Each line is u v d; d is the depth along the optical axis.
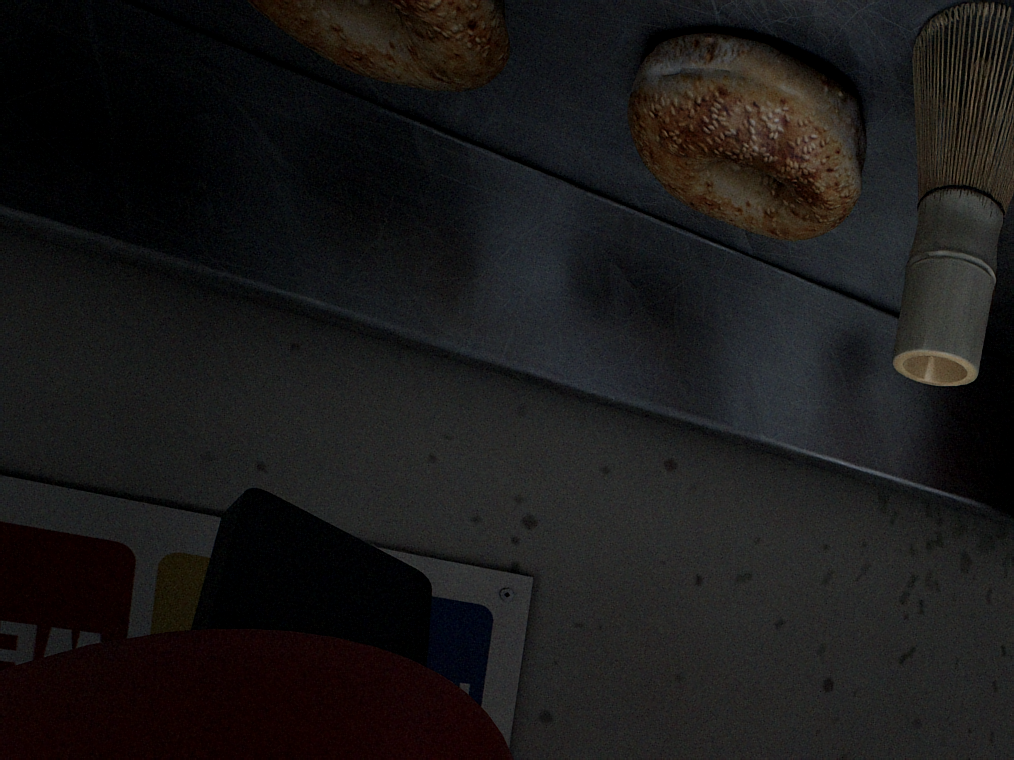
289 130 0.362
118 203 0.341
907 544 0.554
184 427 0.379
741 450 0.496
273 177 0.362
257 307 0.385
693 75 0.301
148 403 0.372
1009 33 0.279
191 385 0.378
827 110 0.306
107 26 0.333
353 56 0.297
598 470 0.461
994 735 0.605
